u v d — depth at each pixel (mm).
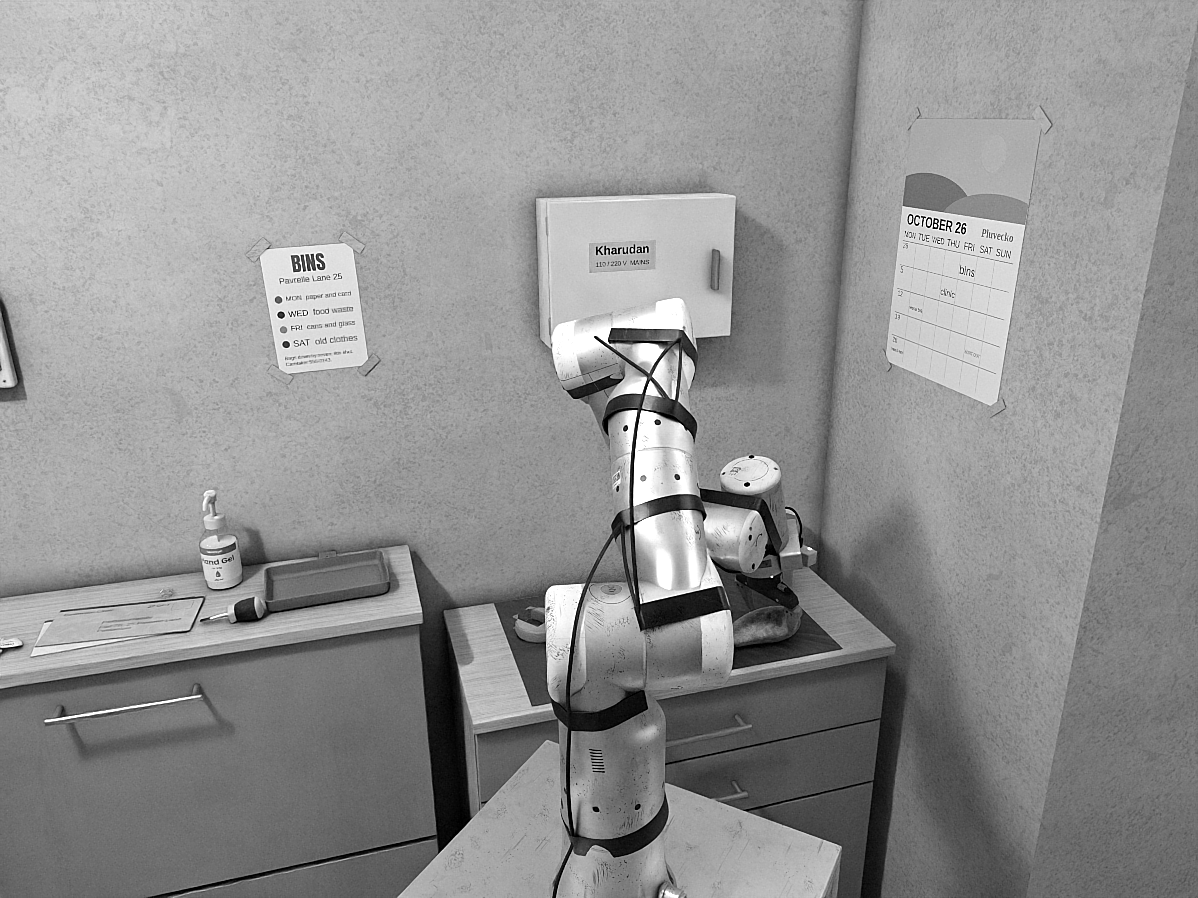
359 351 1545
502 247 1559
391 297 1533
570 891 1064
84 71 1304
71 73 1301
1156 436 1192
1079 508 1244
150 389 1470
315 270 1482
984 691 1481
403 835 1583
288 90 1387
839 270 1762
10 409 1420
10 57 1274
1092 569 1238
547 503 1743
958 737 1561
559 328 1181
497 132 1495
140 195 1376
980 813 1525
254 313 1478
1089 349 1198
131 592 1510
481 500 1702
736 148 1622
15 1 1255
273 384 1523
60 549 1510
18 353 1398
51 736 1342
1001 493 1392
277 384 1525
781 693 1583
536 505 1738
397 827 1573
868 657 1598
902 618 1688
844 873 1783
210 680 1386
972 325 1413
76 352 1421
